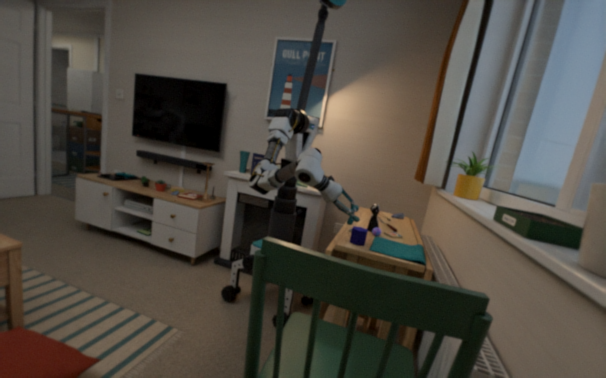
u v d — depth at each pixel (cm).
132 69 261.1
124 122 272.0
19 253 119.4
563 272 42.0
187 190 247.6
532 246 51.8
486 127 145.3
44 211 275.4
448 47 170.2
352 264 45.8
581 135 71.6
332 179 110.7
